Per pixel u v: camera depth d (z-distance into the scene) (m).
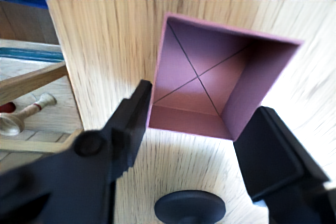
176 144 0.128
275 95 0.099
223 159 0.138
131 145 0.053
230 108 0.095
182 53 0.084
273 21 0.076
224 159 0.138
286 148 0.051
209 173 0.152
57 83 0.432
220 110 0.106
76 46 0.085
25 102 0.473
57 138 0.518
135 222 0.230
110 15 0.076
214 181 0.160
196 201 0.166
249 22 0.076
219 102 0.102
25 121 0.518
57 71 0.374
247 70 0.084
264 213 0.199
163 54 0.085
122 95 0.102
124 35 0.081
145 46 0.084
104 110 0.110
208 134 0.085
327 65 0.088
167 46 0.082
